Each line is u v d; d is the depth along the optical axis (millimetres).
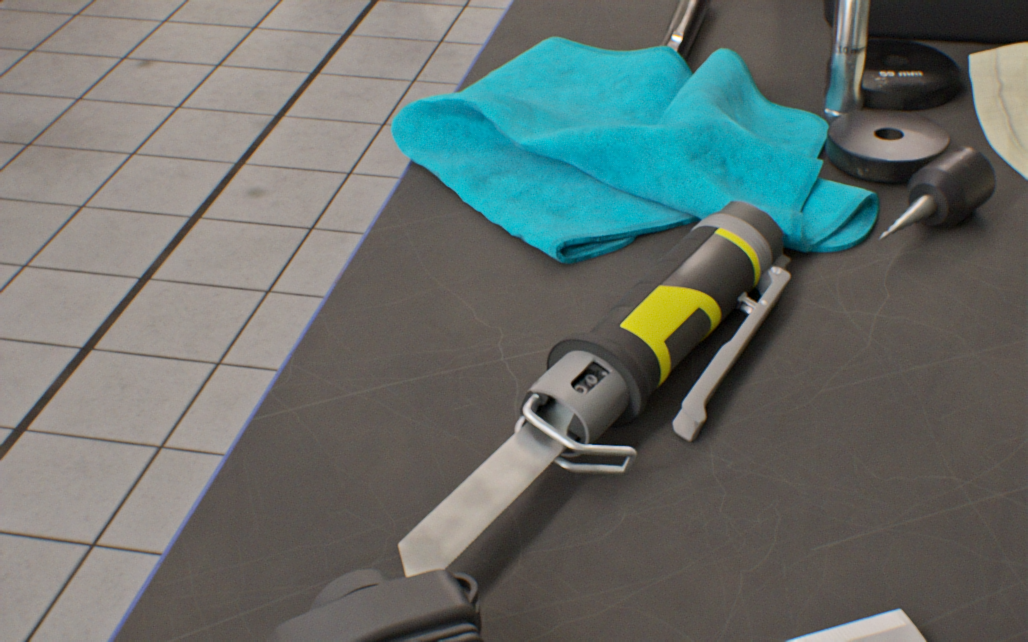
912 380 534
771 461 497
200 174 2726
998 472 491
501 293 584
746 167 624
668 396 527
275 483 490
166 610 442
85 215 2605
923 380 534
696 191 610
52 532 1922
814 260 602
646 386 501
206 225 2573
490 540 466
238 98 2993
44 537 1917
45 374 2212
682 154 615
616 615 438
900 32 779
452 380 536
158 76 3084
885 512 475
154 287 2409
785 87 738
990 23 769
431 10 3365
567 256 600
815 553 460
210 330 2304
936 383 532
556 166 660
